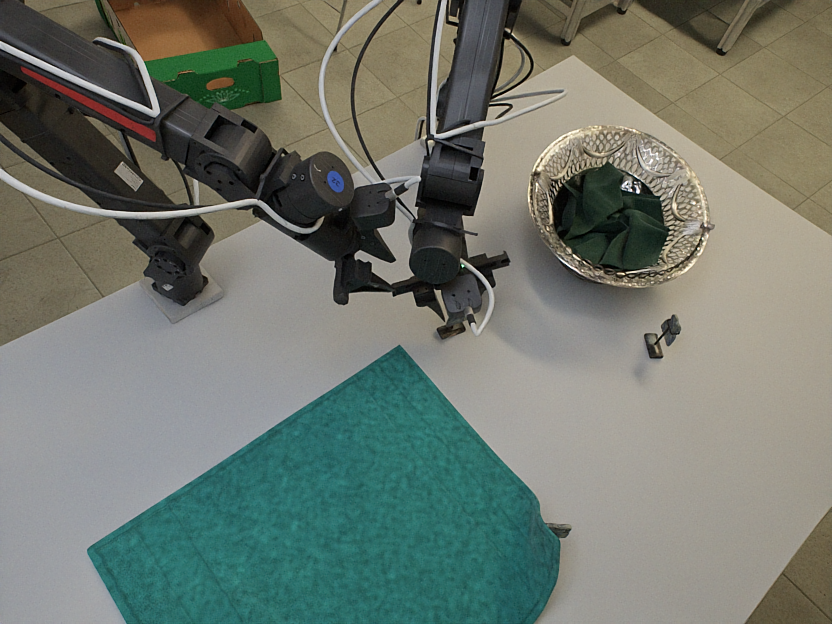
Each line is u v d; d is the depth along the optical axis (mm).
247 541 789
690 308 1085
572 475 894
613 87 1380
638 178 1157
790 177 2405
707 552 866
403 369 943
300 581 773
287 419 877
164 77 2016
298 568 780
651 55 2709
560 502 871
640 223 1071
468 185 751
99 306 937
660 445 939
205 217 1950
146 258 1843
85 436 836
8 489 794
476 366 967
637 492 895
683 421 966
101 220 1892
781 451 962
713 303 1097
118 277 1797
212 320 948
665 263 1013
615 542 854
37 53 632
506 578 806
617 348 1021
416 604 776
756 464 945
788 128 2555
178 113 669
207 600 745
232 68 2088
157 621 733
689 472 923
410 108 2347
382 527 817
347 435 876
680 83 2631
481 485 864
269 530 798
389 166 1170
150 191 809
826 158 2484
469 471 872
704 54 2753
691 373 1014
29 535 770
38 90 708
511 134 1261
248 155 682
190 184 2010
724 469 933
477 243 1100
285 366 923
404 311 1003
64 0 2365
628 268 1047
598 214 1100
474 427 912
